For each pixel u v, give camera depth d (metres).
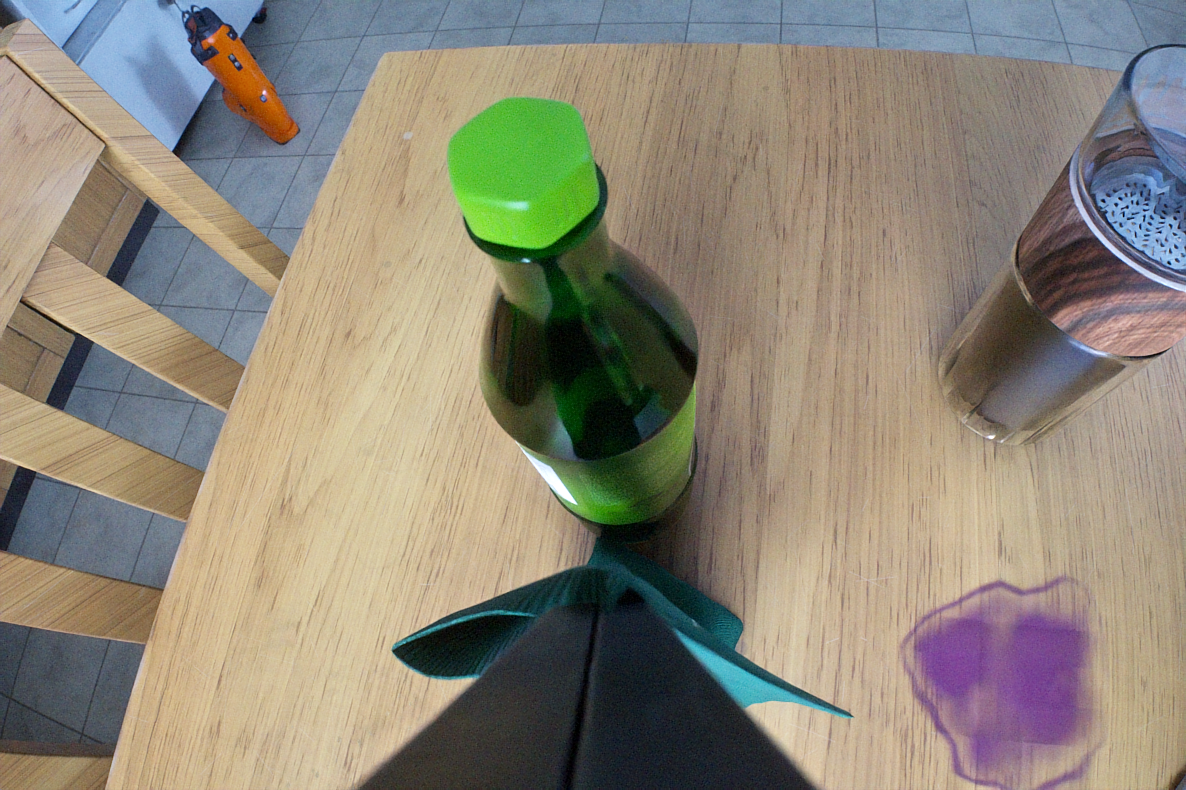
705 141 0.401
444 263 0.394
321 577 0.326
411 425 0.353
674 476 0.219
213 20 1.324
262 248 0.499
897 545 0.288
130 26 1.357
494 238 0.115
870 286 0.342
